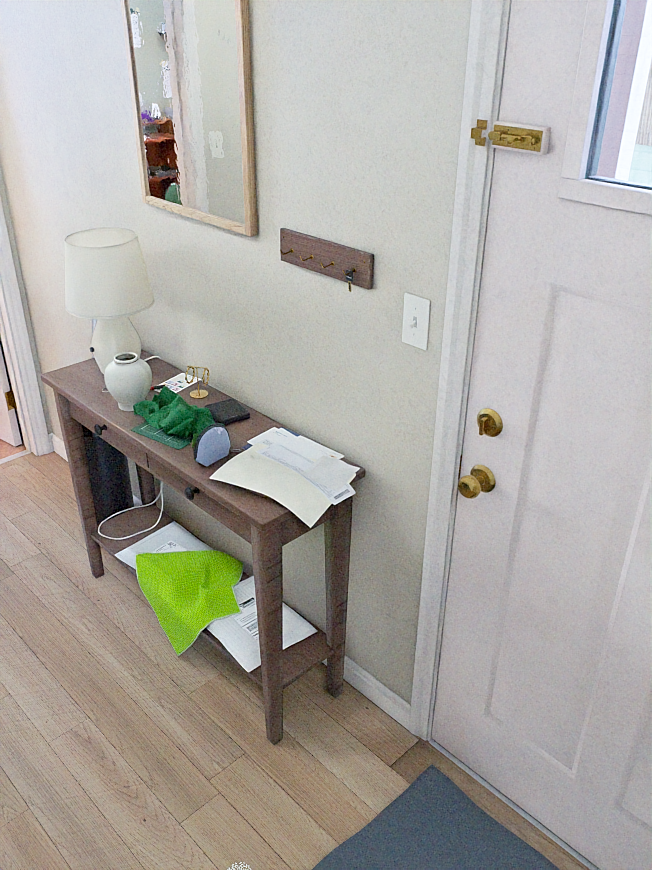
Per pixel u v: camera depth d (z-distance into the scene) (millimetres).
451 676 2012
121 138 2266
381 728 2223
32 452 3538
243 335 2161
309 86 1661
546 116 1300
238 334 2177
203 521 2733
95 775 2084
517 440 1584
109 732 2205
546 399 1504
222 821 1970
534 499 1609
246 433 2089
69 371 2423
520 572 1711
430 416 1739
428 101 1457
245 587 2396
